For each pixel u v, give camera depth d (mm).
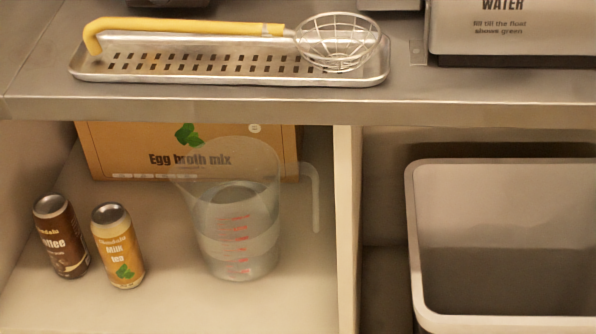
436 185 1192
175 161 1175
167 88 698
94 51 724
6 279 1062
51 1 834
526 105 658
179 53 735
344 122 688
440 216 1233
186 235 1115
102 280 1057
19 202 1096
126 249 988
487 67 699
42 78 720
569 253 1271
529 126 673
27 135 1117
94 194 1192
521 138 1325
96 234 964
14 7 828
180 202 1169
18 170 1091
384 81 690
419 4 747
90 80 706
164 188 1195
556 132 1310
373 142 1360
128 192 1192
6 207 1058
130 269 1012
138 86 703
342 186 774
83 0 832
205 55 731
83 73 698
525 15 648
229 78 685
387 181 1422
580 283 1306
